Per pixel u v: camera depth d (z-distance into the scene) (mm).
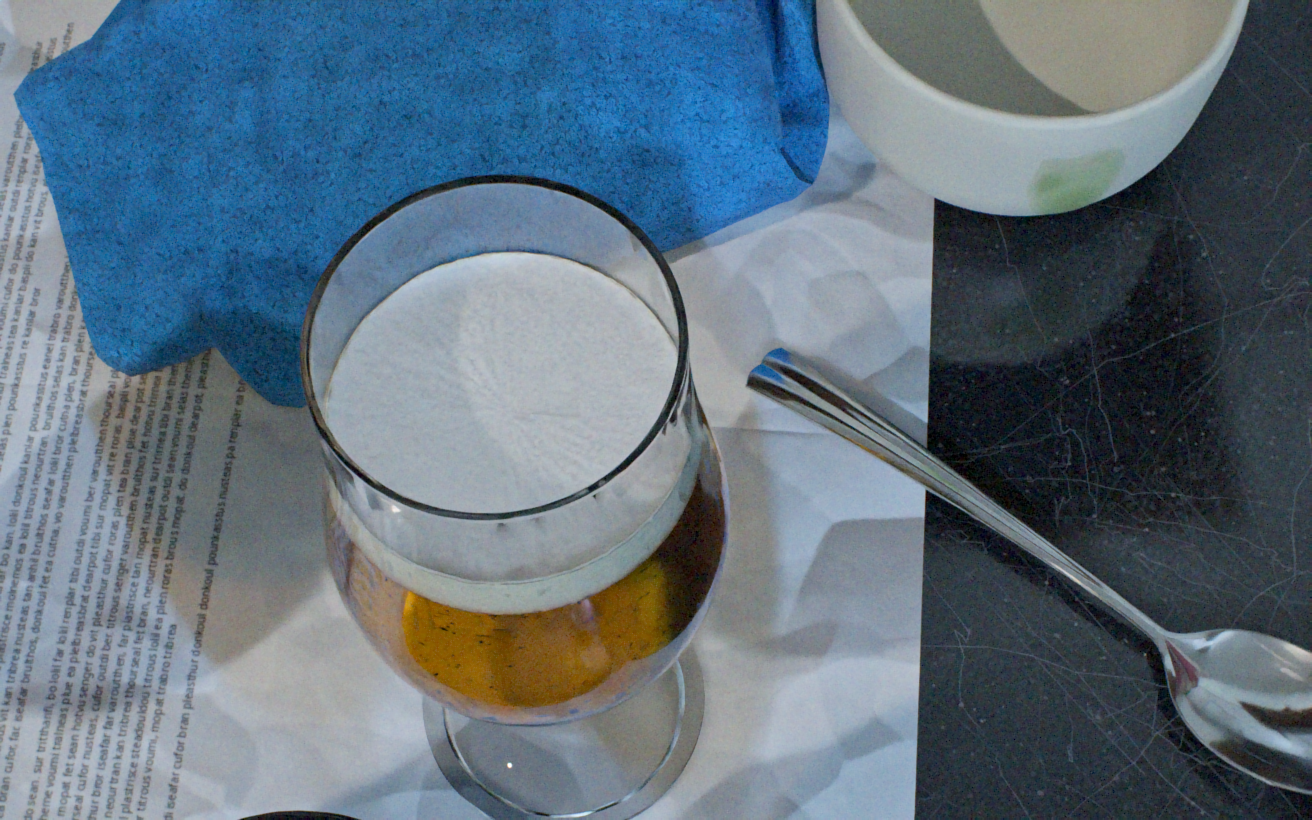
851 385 593
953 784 548
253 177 577
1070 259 608
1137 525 576
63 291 610
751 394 593
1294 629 563
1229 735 546
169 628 569
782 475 583
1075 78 618
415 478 394
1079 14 626
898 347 598
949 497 569
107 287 590
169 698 561
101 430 592
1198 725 545
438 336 406
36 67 641
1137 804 545
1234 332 598
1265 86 630
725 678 560
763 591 570
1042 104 615
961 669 560
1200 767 549
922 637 564
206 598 572
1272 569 570
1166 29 614
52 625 570
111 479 587
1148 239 610
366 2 586
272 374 574
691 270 609
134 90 594
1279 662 554
